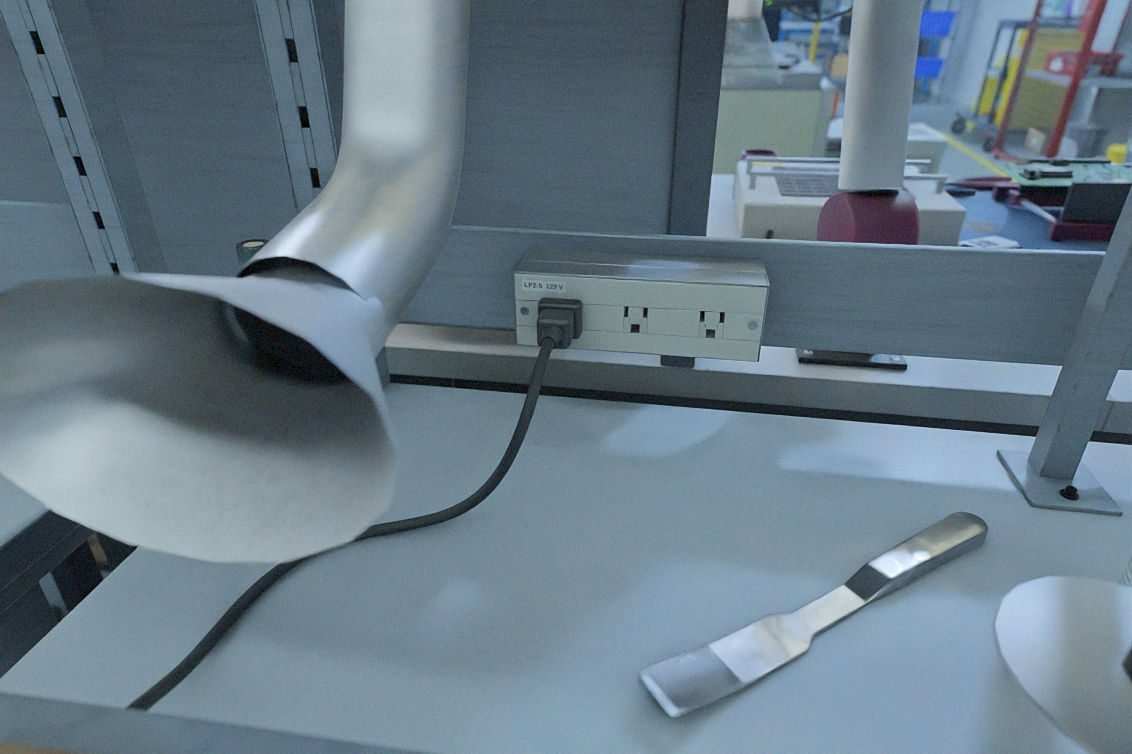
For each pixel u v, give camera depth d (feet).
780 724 1.051
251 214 2.072
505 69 1.765
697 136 1.736
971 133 21.286
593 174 1.848
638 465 1.618
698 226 1.838
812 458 1.640
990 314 1.583
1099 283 1.397
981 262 1.535
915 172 3.249
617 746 1.021
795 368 2.031
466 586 1.292
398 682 1.116
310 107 1.553
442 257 1.744
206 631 1.210
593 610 1.241
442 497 1.519
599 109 1.771
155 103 1.965
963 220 2.720
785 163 3.452
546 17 1.696
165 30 1.868
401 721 1.058
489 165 1.884
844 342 1.670
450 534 1.415
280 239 0.955
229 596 1.278
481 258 1.727
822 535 1.410
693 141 1.743
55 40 1.584
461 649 1.170
